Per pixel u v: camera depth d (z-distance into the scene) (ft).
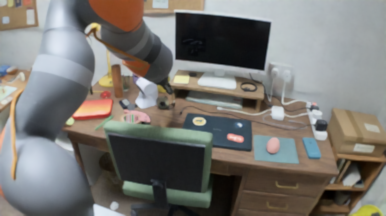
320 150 3.469
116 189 5.678
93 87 4.887
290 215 3.810
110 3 1.471
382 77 4.070
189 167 3.046
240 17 3.729
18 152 1.192
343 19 3.749
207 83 4.326
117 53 2.184
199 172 3.080
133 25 1.802
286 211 3.766
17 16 5.088
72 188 1.271
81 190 1.340
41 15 4.994
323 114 4.894
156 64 2.569
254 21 3.712
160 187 3.231
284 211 3.774
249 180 3.518
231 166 3.453
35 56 5.709
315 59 4.323
